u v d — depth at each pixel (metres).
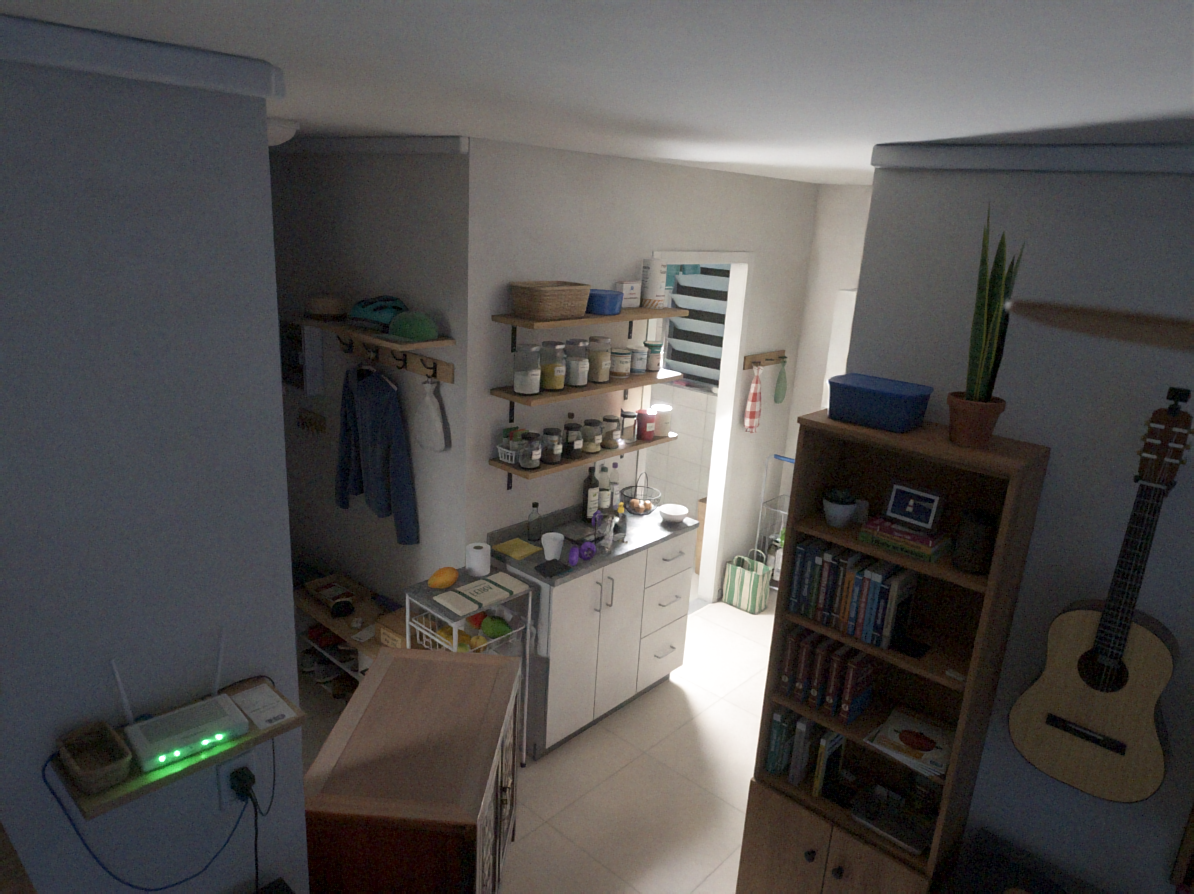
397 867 2.167
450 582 3.163
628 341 3.862
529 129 2.482
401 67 1.433
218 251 1.509
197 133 1.436
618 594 3.575
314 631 3.897
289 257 3.953
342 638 3.887
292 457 4.297
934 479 2.340
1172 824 2.092
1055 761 2.106
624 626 3.669
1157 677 1.929
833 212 4.816
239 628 1.721
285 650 1.817
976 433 2.062
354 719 2.491
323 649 3.835
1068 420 2.093
